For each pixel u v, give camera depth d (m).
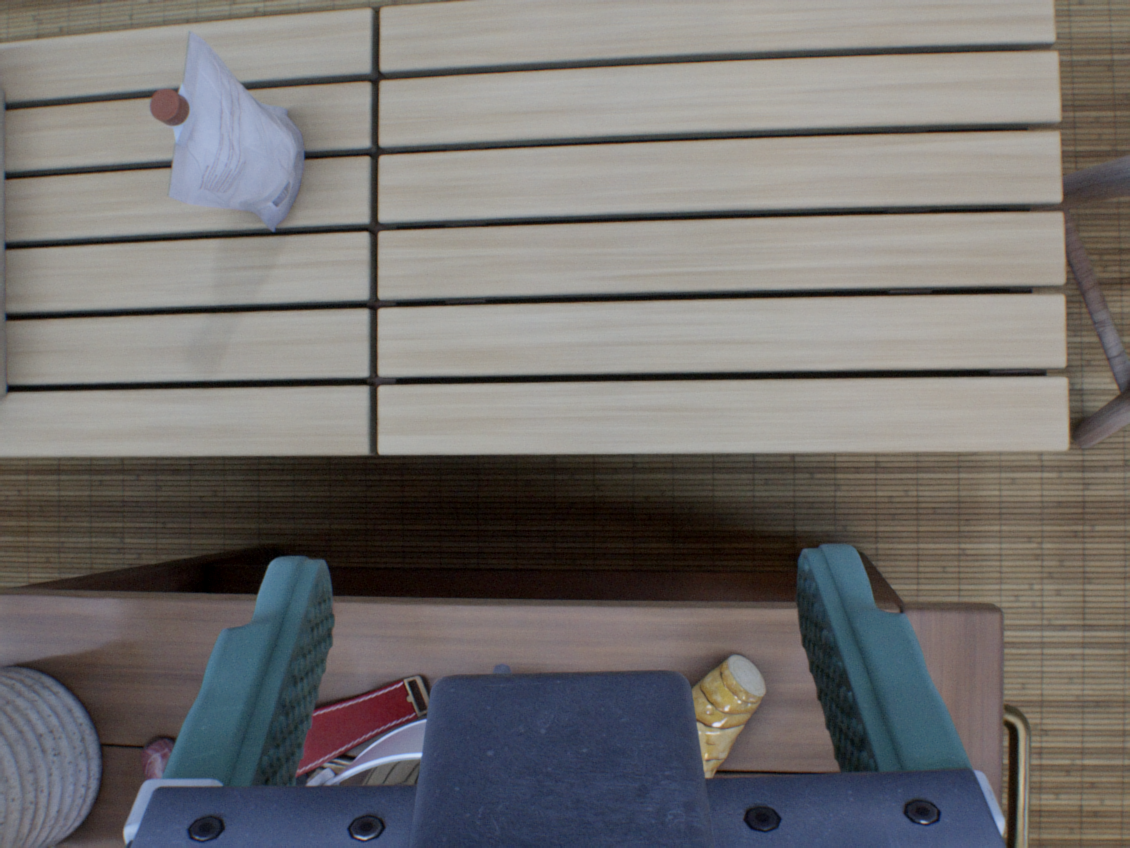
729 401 0.986
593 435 1.003
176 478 1.518
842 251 0.974
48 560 1.545
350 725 0.705
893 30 0.970
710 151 0.991
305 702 0.223
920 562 1.378
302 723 0.220
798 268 0.979
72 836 0.748
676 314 0.994
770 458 1.406
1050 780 1.352
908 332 0.965
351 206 1.038
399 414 1.028
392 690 0.707
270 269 1.048
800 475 1.400
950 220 0.961
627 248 1.001
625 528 1.431
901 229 0.967
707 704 0.657
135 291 1.068
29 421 1.082
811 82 0.979
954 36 0.962
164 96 0.842
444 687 0.150
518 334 1.014
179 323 1.061
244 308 1.312
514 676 0.152
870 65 0.972
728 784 0.165
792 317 0.979
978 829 0.156
